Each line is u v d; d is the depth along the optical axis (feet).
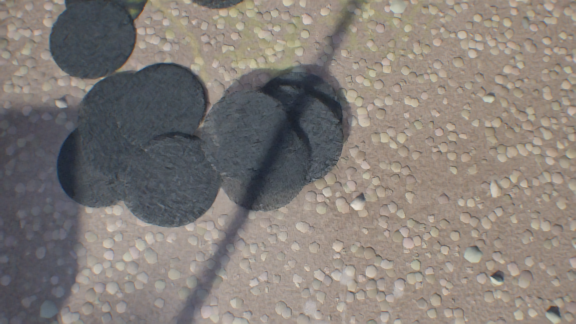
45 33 1.380
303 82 1.330
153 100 1.319
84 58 1.359
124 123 1.299
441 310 1.219
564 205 1.282
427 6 1.411
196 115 1.309
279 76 1.334
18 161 1.295
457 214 1.274
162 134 1.293
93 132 1.294
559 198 1.286
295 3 1.409
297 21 1.396
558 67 1.371
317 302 1.220
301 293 1.225
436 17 1.403
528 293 1.230
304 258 1.244
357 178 1.293
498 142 1.320
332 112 1.283
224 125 1.269
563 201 1.284
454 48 1.381
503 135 1.324
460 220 1.270
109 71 1.351
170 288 1.224
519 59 1.376
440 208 1.277
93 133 1.294
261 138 1.259
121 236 1.253
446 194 1.286
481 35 1.391
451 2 1.414
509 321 1.214
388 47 1.380
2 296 1.216
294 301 1.220
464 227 1.266
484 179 1.296
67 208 1.268
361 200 1.267
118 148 1.283
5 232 1.252
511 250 1.254
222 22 1.393
